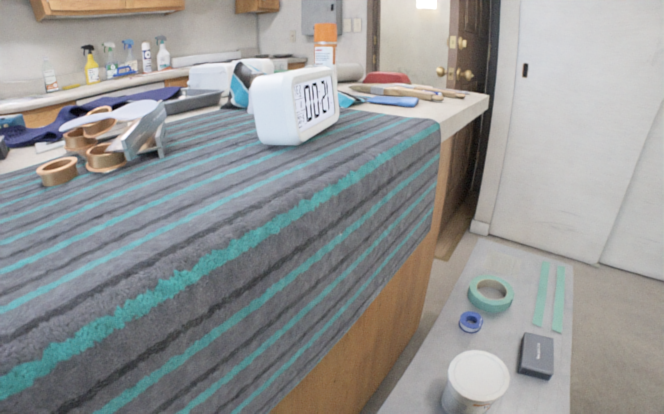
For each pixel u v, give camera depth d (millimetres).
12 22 1512
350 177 295
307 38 2892
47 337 112
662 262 1342
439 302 1409
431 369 554
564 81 1360
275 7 2869
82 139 332
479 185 2459
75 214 218
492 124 1665
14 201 237
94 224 205
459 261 1681
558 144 1488
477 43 1730
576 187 1492
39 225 200
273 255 225
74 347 119
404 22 3845
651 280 1386
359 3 2486
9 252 167
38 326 114
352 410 863
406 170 396
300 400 553
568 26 1251
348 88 846
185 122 490
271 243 222
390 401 497
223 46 2907
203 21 2640
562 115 1426
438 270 1619
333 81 417
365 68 2685
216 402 205
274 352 252
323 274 286
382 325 834
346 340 652
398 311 929
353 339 685
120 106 620
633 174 1313
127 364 141
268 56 3072
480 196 1845
